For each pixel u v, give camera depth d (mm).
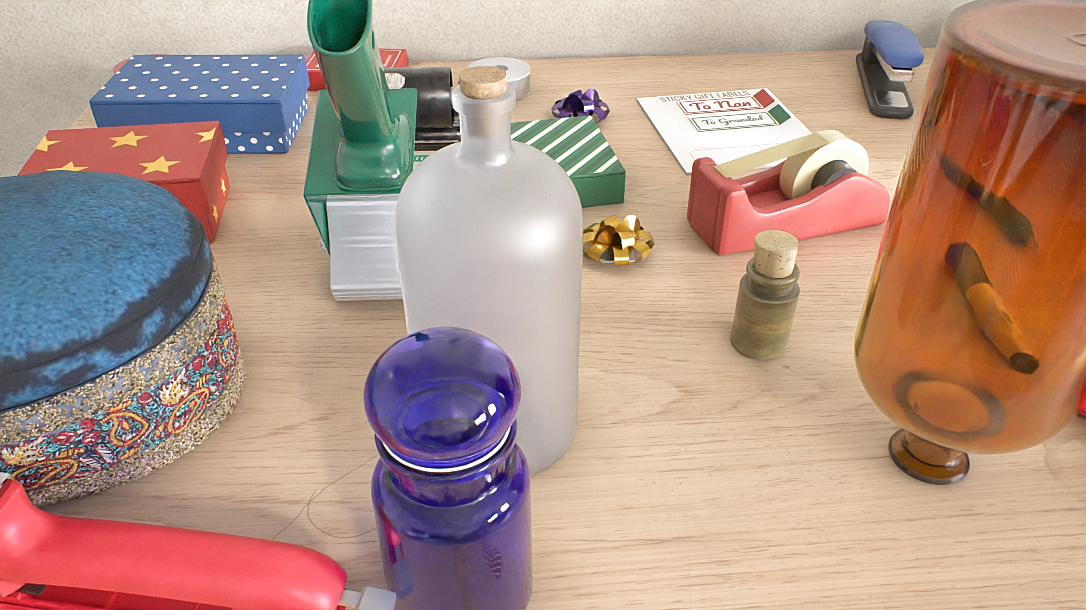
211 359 443
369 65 413
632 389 486
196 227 449
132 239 415
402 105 519
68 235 404
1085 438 457
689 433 458
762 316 488
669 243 608
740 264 588
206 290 441
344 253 535
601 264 587
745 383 490
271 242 607
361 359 506
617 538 403
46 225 408
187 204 580
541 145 668
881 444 453
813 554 396
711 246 600
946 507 419
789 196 612
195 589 329
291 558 334
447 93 555
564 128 693
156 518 412
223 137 647
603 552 397
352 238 534
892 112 772
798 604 375
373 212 531
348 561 392
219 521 410
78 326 371
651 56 898
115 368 389
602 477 433
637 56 898
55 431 384
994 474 436
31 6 839
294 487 427
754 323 493
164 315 402
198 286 427
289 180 680
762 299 483
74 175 469
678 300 554
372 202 528
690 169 693
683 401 478
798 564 392
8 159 931
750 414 470
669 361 505
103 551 335
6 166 935
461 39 892
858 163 609
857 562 393
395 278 536
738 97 805
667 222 631
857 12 911
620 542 401
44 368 362
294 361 504
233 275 574
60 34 857
